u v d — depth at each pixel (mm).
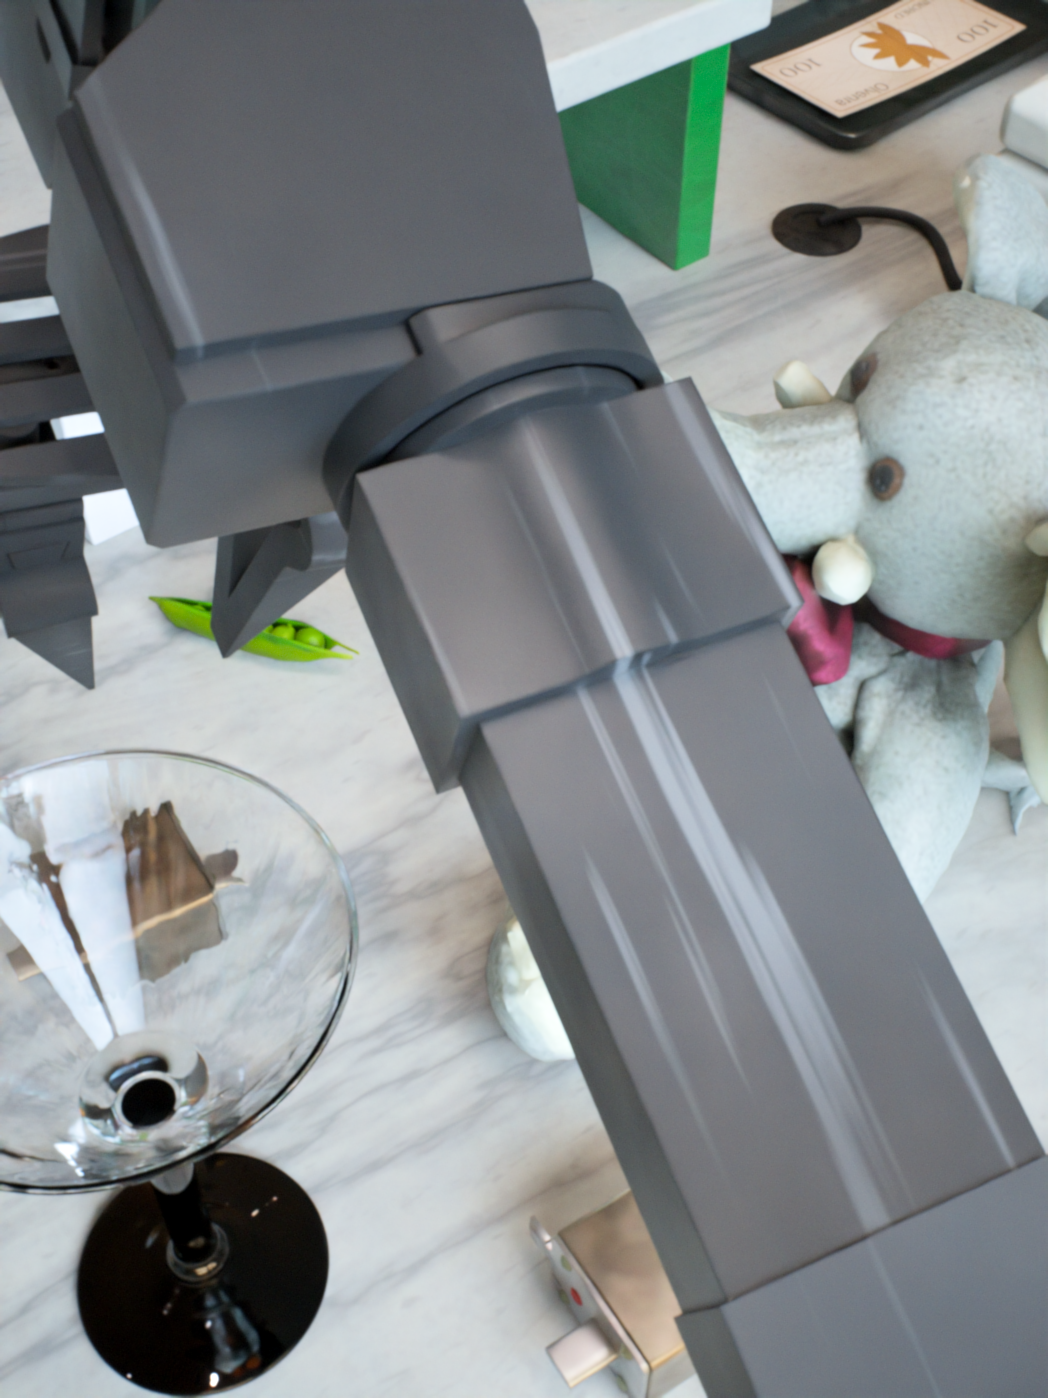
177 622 648
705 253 815
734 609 205
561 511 205
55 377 328
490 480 207
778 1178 183
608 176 818
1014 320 469
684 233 796
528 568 203
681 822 197
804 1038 190
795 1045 189
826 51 937
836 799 201
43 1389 468
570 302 212
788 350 771
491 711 197
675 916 193
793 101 904
